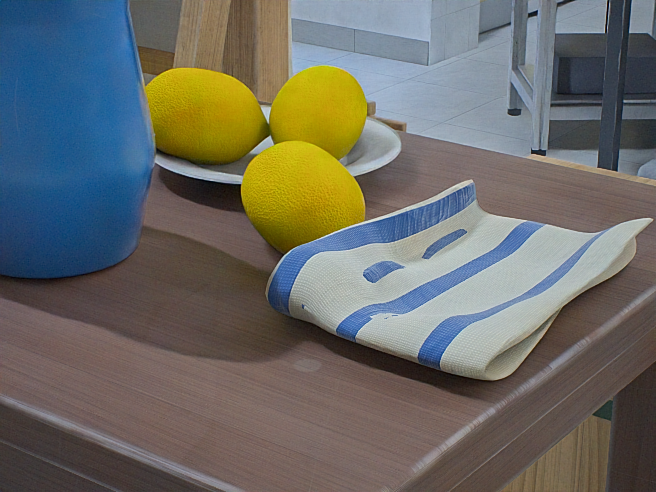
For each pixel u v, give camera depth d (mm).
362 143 924
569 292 683
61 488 677
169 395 633
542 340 686
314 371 655
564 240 774
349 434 602
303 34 4994
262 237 807
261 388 640
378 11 4788
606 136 3613
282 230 755
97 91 718
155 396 632
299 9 4979
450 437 600
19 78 703
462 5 4815
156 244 797
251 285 745
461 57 4835
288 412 619
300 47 4951
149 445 593
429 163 927
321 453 587
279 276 690
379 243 742
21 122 708
